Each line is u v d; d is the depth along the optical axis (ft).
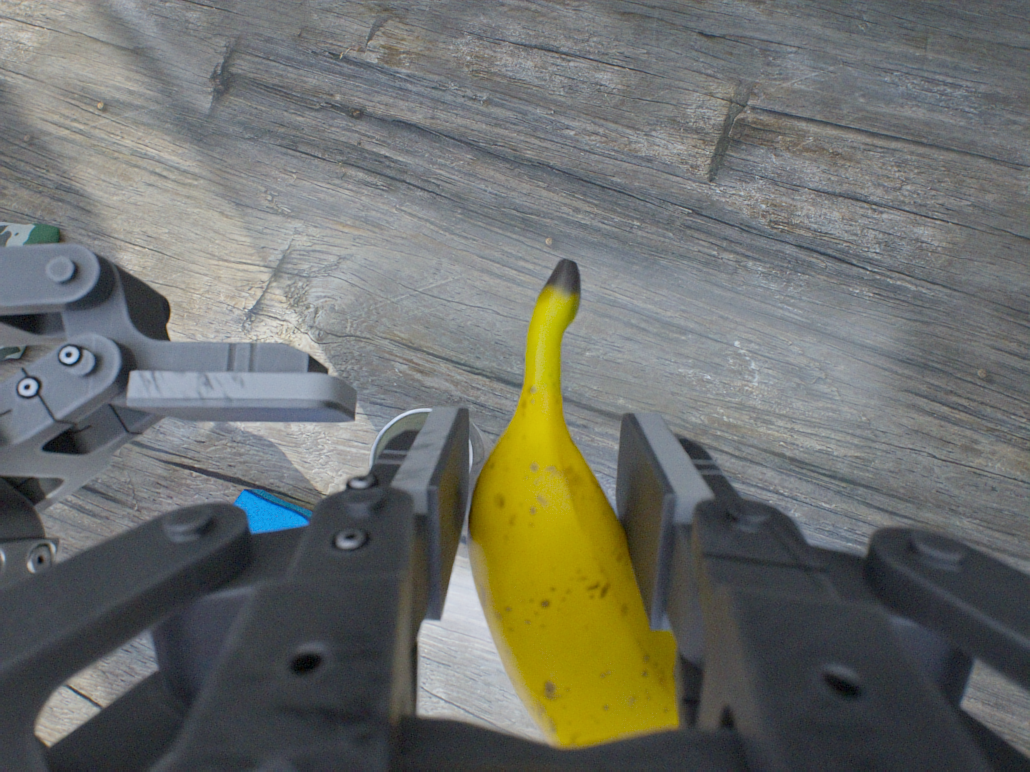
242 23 1.629
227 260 1.476
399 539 0.197
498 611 0.307
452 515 0.293
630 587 0.307
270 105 1.564
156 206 1.526
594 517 0.309
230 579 0.199
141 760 0.182
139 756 0.183
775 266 1.358
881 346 1.300
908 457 1.246
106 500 1.369
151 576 0.174
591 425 1.314
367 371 1.384
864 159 1.396
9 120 1.623
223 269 1.472
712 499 0.230
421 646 1.244
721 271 1.366
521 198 1.447
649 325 1.353
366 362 1.389
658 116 1.464
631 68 1.500
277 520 1.236
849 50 1.461
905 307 1.314
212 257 1.481
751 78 1.466
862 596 0.197
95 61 1.642
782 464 1.264
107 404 0.387
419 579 0.233
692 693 0.212
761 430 1.282
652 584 0.259
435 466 0.264
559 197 1.439
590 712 0.292
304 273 1.451
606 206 1.424
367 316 1.414
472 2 1.582
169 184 1.537
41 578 0.172
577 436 1.312
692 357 1.329
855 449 1.258
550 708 0.301
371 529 0.203
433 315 1.401
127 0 1.679
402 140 1.509
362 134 1.522
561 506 0.302
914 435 1.254
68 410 0.322
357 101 1.545
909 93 1.423
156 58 1.627
